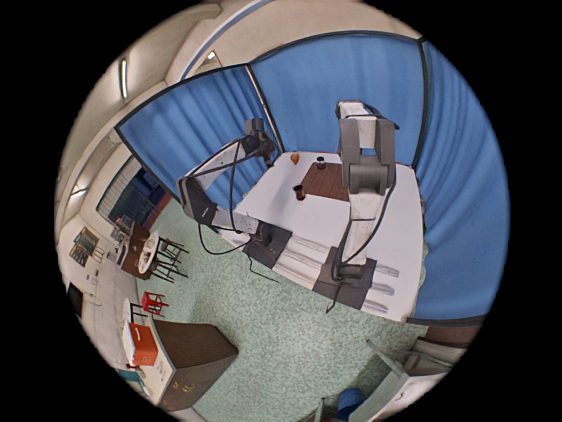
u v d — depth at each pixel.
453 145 0.154
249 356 0.880
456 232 0.165
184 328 0.758
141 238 2.600
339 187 0.692
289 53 0.389
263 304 1.234
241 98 0.637
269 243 0.592
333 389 0.442
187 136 0.488
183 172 0.542
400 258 0.382
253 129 0.381
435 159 0.303
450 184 0.211
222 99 0.538
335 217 0.598
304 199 0.726
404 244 0.402
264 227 0.515
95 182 1.273
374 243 0.462
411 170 0.577
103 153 1.090
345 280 0.348
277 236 0.612
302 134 0.911
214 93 0.483
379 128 0.138
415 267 0.331
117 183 2.206
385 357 0.317
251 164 0.892
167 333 0.540
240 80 0.564
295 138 0.992
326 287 0.416
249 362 0.831
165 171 0.455
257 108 0.768
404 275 0.339
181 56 0.687
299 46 0.331
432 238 0.312
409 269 0.340
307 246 0.555
